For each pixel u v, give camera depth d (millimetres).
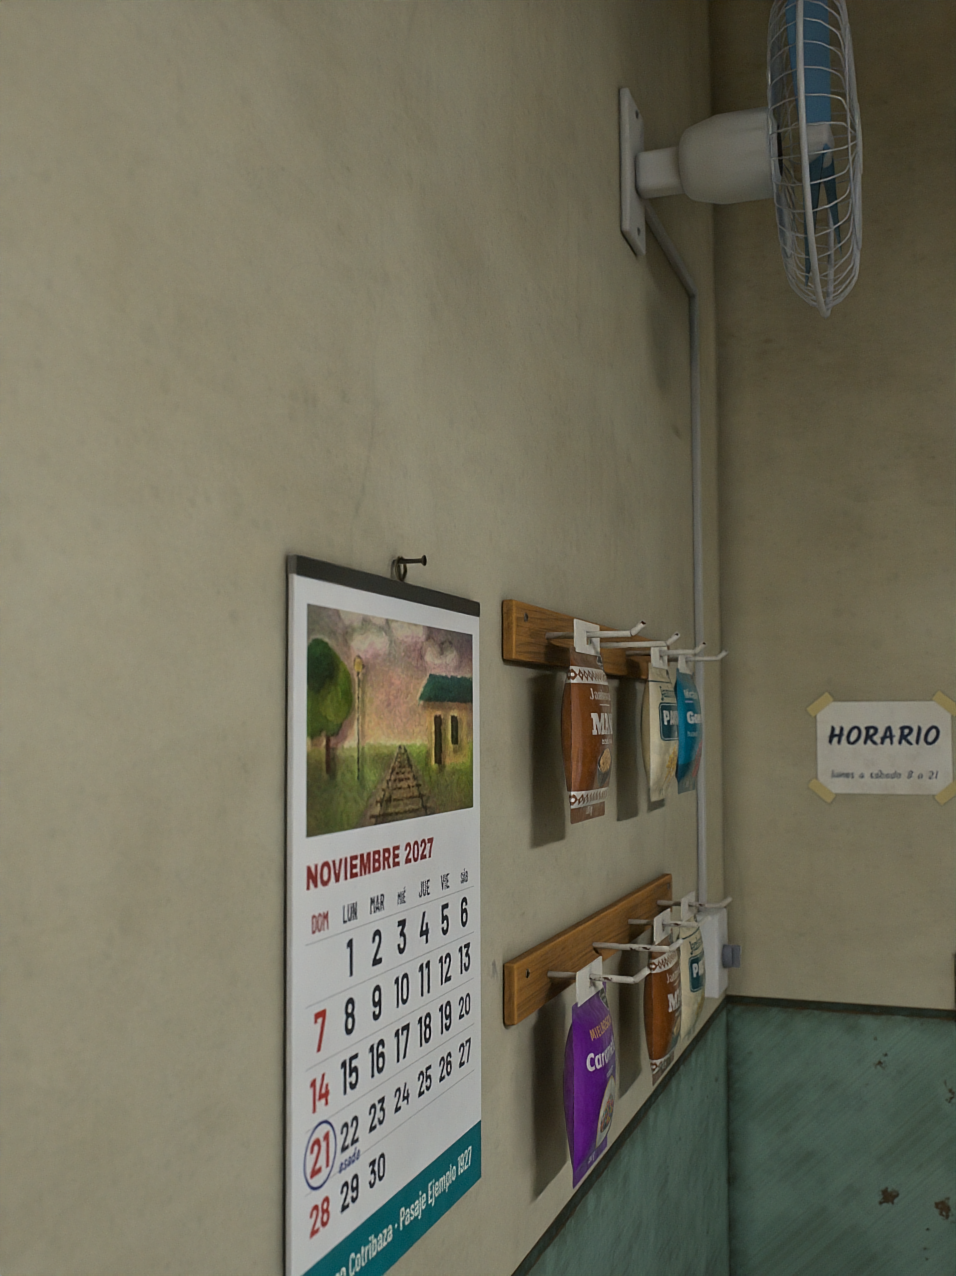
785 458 2112
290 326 709
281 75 705
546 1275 1113
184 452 604
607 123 1446
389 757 806
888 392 2060
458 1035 907
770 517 2115
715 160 1454
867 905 2022
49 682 507
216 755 624
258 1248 649
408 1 885
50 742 507
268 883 670
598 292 1384
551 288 1209
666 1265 1592
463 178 983
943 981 1975
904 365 2054
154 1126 566
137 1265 551
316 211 742
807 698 2075
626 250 1521
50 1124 500
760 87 2166
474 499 989
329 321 755
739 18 2186
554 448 1204
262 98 684
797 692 2081
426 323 903
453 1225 907
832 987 2033
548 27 1223
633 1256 1425
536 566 1139
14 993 483
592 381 1348
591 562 1324
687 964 1471
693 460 1906
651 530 1614
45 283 511
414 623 851
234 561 645
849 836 2038
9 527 487
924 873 1995
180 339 603
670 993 1338
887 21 2097
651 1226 1515
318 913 708
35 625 500
